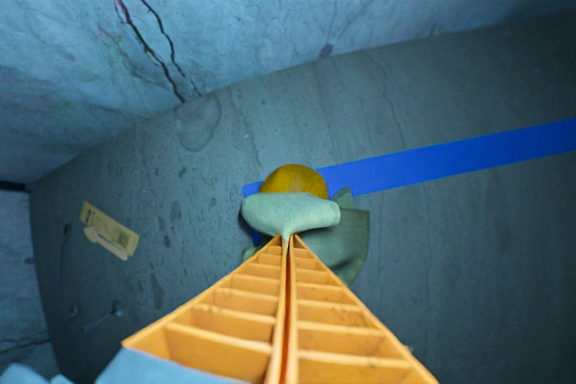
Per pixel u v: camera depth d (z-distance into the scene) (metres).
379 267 0.202
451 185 0.166
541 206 0.115
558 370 0.093
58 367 0.441
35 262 0.465
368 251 0.207
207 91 0.285
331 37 0.188
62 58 0.173
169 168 0.311
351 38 0.186
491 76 0.134
